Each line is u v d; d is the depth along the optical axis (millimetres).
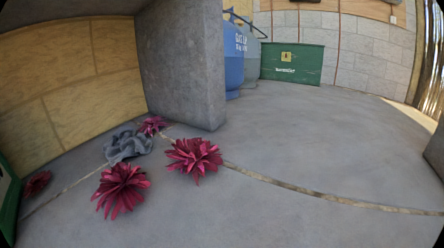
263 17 1374
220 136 383
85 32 266
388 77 793
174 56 360
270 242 128
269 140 351
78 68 287
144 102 568
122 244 113
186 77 368
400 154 193
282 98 715
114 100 440
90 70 328
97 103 380
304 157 276
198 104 385
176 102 439
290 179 225
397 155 195
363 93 966
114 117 453
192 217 170
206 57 307
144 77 498
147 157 300
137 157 298
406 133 269
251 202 192
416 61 448
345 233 106
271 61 1270
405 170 142
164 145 348
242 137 373
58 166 221
